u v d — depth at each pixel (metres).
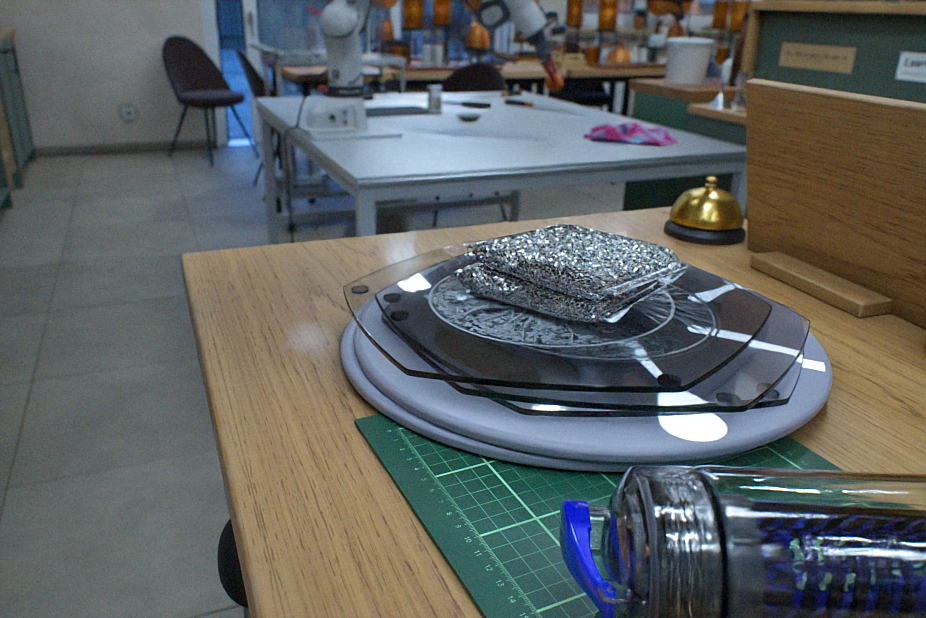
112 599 1.521
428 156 2.116
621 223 0.840
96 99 5.513
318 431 0.425
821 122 0.615
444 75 4.413
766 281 0.674
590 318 0.465
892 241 0.584
